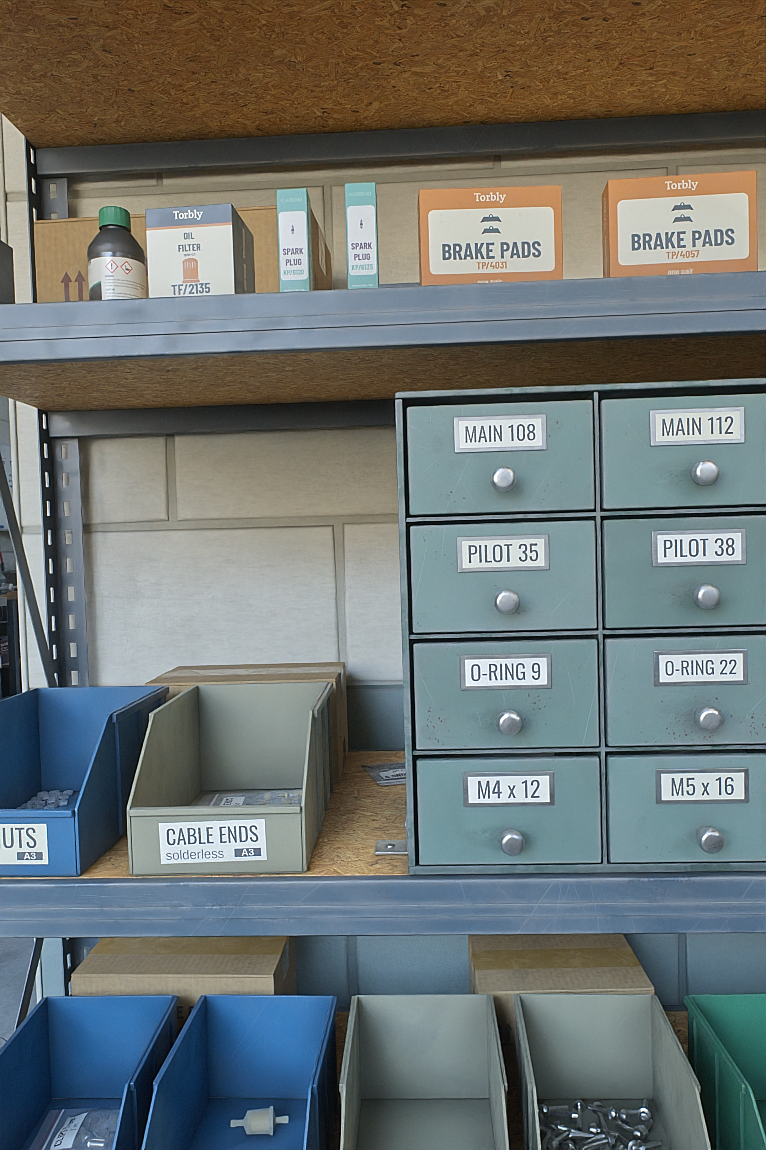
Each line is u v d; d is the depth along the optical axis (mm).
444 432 663
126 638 1155
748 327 645
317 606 1141
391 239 1115
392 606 1135
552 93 997
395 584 1134
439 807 676
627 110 1041
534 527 663
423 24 857
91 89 959
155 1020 946
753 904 662
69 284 932
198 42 876
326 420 1092
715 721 639
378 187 1113
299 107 1011
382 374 929
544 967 1006
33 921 691
